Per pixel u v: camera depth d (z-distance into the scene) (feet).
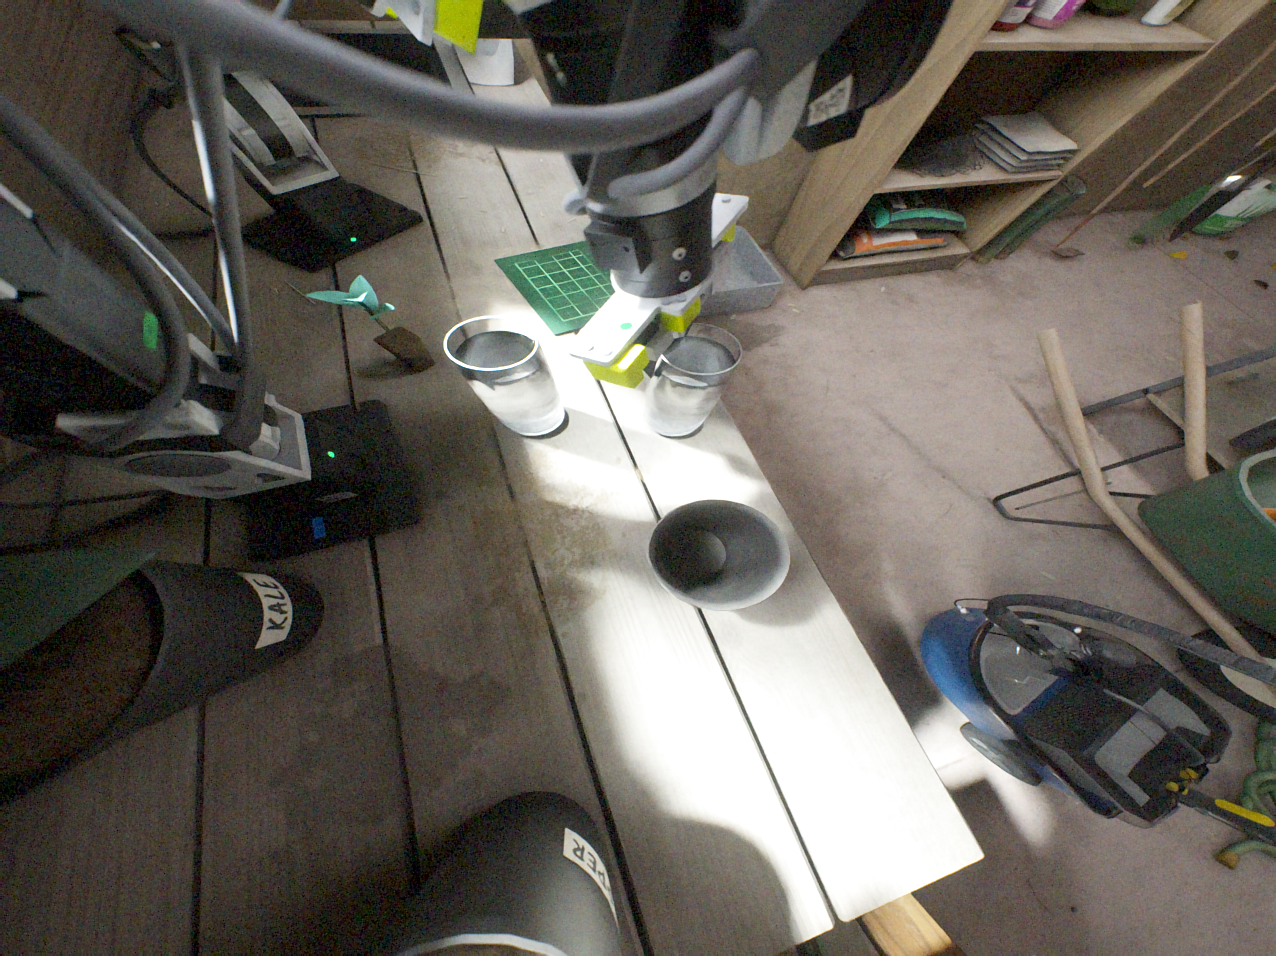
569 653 0.964
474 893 0.542
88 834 0.758
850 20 0.295
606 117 0.210
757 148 0.429
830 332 5.385
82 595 0.443
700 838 0.834
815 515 4.190
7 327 0.374
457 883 0.572
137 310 0.525
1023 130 4.434
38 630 0.424
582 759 0.875
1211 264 6.903
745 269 5.584
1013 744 2.784
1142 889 3.060
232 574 0.774
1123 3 3.418
